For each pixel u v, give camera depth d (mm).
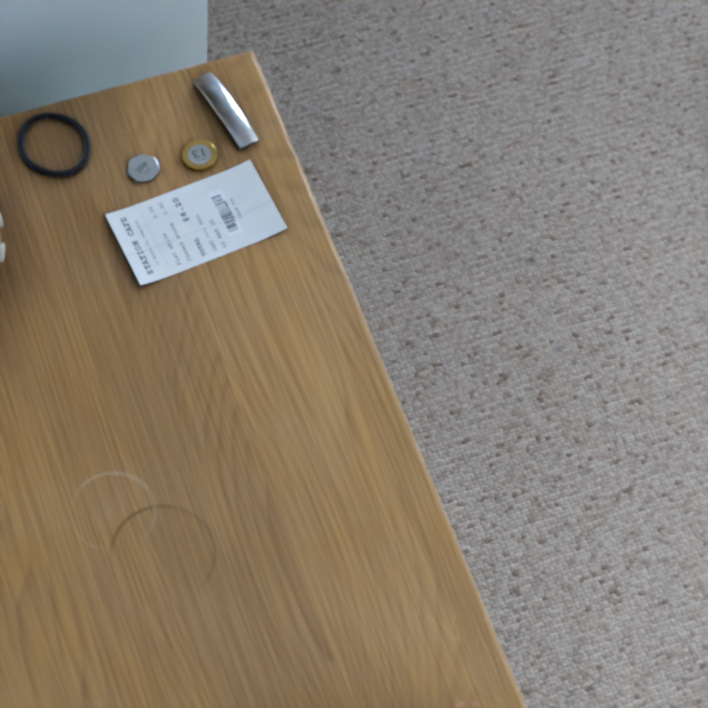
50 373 1295
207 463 1273
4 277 1325
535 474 2149
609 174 2329
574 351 2220
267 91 1406
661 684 2049
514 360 2210
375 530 1259
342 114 2344
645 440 2175
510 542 2111
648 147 2350
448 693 1213
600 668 2053
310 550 1250
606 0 2445
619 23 2430
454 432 2165
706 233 2301
